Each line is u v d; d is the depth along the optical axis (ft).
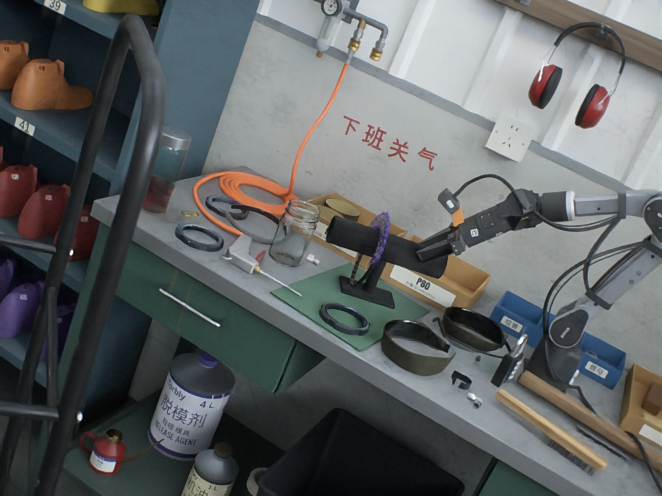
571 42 5.848
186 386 6.469
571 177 5.989
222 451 6.065
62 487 6.789
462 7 6.121
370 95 6.510
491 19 6.051
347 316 5.109
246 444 7.252
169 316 5.324
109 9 6.160
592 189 5.944
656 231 4.768
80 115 6.910
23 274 8.147
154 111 3.154
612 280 4.993
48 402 4.058
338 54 6.545
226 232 5.623
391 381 4.669
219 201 6.087
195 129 6.699
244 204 6.170
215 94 6.704
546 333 5.211
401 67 6.363
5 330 7.081
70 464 6.226
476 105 6.191
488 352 5.433
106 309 3.396
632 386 5.464
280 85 6.821
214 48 6.339
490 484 4.615
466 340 5.271
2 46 6.608
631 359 6.076
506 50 6.051
